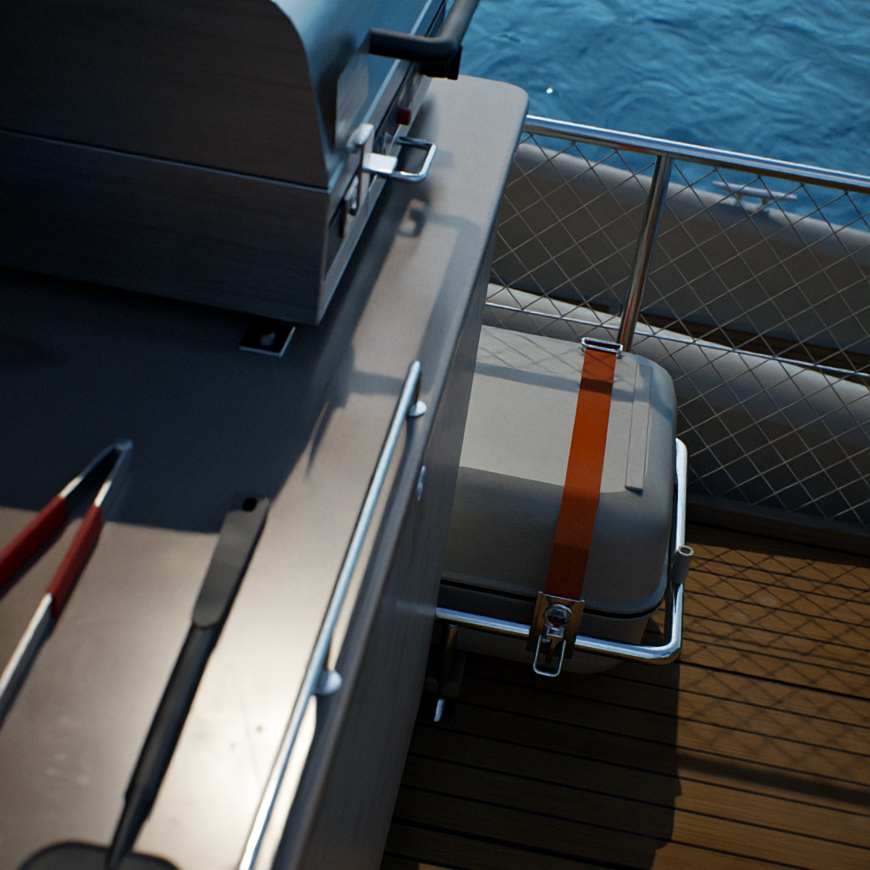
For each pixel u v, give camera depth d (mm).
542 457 1922
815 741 2062
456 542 1895
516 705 2047
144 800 677
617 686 2103
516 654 1996
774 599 2307
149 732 709
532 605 1930
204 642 763
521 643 1973
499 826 1868
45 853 651
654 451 1972
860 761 2042
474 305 1405
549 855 1847
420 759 1943
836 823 1943
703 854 1872
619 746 2008
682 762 1998
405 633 1323
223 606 785
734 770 1998
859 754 2052
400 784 1904
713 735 2047
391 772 1545
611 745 2007
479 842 1843
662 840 1883
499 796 1908
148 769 691
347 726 917
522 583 1912
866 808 1971
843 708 2124
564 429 1982
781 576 2356
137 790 678
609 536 1861
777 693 2133
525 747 1984
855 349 4561
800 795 1976
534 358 2121
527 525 1869
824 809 1961
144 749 700
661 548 1895
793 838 1913
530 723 2022
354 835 1170
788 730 2074
